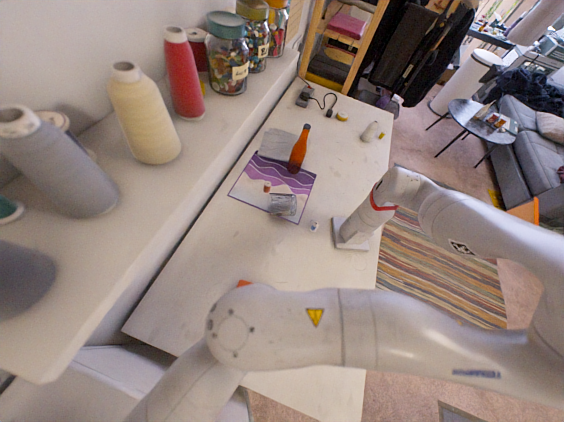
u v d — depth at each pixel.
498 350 0.186
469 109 2.323
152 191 0.261
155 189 0.263
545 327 0.188
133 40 0.306
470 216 0.297
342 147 1.069
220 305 0.196
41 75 0.228
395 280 1.566
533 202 1.653
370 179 0.987
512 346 0.193
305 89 1.221
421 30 1.498
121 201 0.247
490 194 2.268
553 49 2.669
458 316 1.511
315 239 0.776
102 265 0.210
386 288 1.522
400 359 0.173
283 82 1.173
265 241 0.738
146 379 0.406
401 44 1.590
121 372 0.387
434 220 0.351
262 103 0.405
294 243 0.753
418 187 0.512
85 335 0.190
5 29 0.193
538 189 1.874
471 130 2.096
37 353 0.170
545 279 0.189
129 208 0.244
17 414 0.298
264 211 0.798
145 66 0.339
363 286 0.718
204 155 0.304
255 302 0.192
